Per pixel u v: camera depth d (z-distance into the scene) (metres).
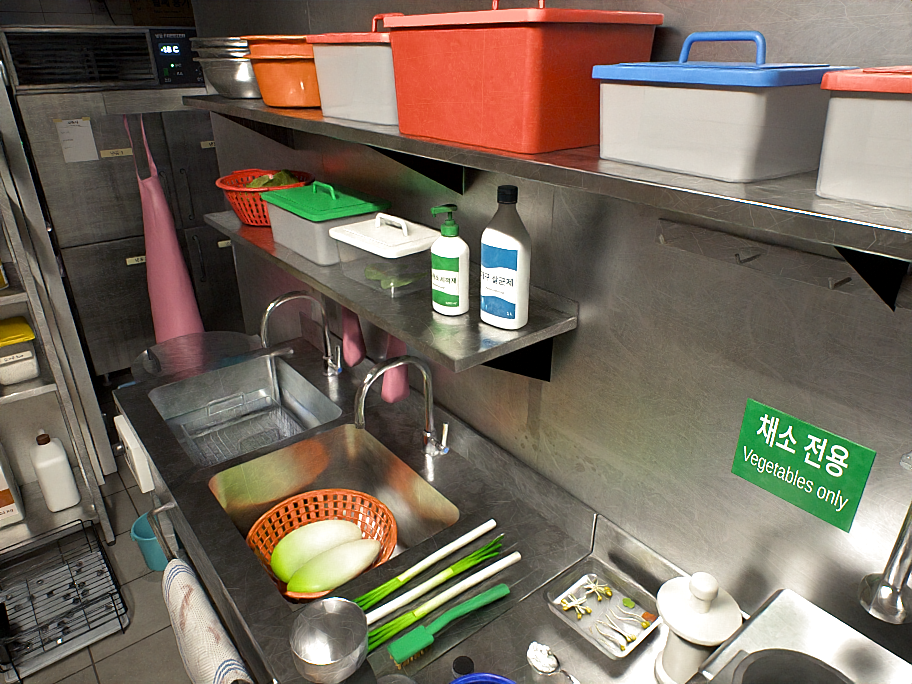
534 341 1.135
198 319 2.720
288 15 1.773
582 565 1.262
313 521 1.765
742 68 0.615
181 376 2.047
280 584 1.640
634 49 0.857
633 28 0.840
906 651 0.870
